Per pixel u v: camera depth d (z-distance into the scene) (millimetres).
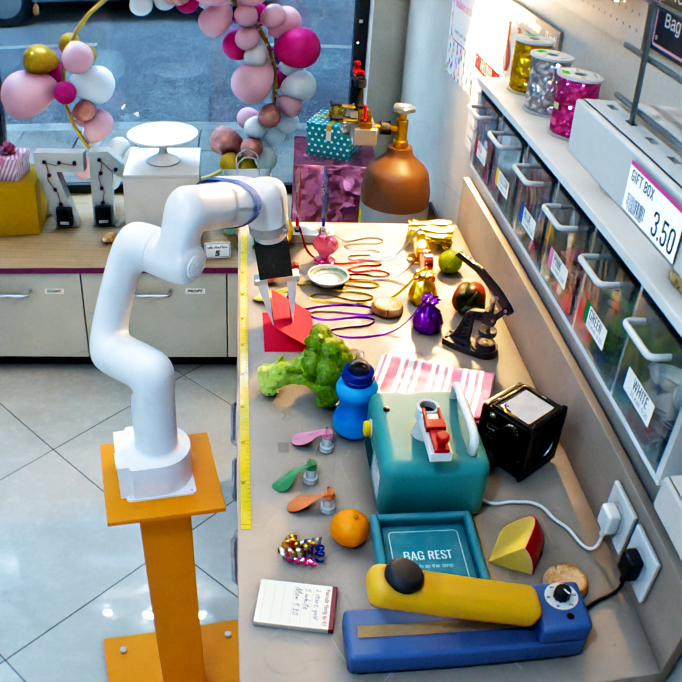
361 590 1158
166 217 1309
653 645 1069
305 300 1829
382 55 2996
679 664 1029
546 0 1546
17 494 2469
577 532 1272
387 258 2006
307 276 1920
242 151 2951
